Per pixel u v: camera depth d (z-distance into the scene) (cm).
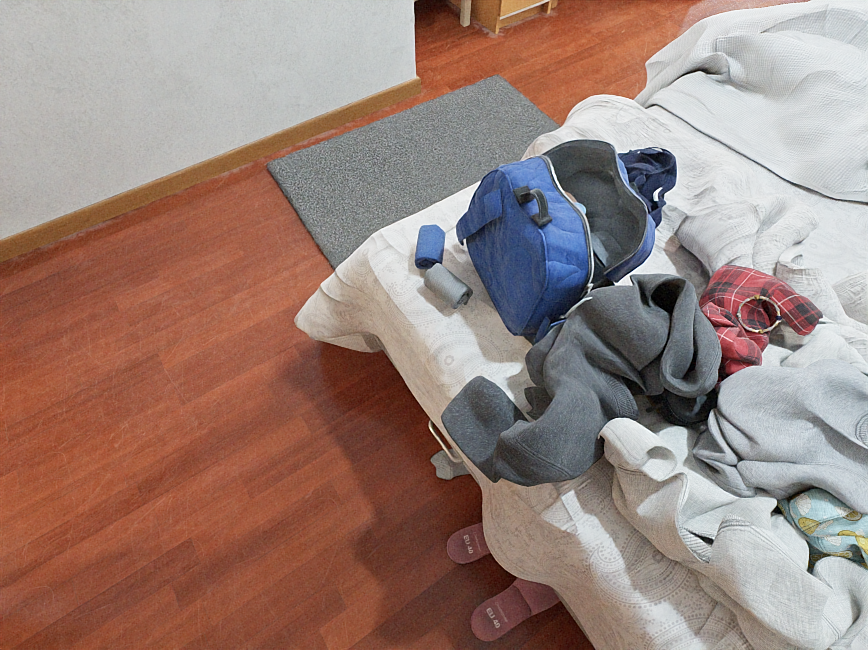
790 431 66.8
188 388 142.8
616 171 79.9
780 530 66.8
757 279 81.7
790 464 65.4
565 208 77.3
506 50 234.2
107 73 147.5
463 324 93.7
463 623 111.9
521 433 68.5
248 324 154.2
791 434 66.5
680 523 68.4
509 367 88.8
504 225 80.9
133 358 148.1
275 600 114.5
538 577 89.2
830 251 104.2
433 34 241.8
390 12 184.0
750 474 66.0
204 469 130.5
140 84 154.4
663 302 80.8
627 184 80.0
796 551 65.0
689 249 97.7
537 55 231.8
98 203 172.4
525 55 231.9
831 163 107.7
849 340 80.1
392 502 125.9
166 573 117.6
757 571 59.8
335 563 118.5
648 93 146.8
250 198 183.3
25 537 122.1
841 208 110.7
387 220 174.6
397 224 106.5
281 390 142.4
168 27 147.9
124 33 143.0
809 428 66.9
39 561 119.2
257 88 176.0
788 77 119.0
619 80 221.0
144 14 142.4
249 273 164.8
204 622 112.3
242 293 160.5
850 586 64.3
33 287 162.1
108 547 120.7
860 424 66.9
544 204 74.6
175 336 152.1
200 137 177.0
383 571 117.6
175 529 122.8
